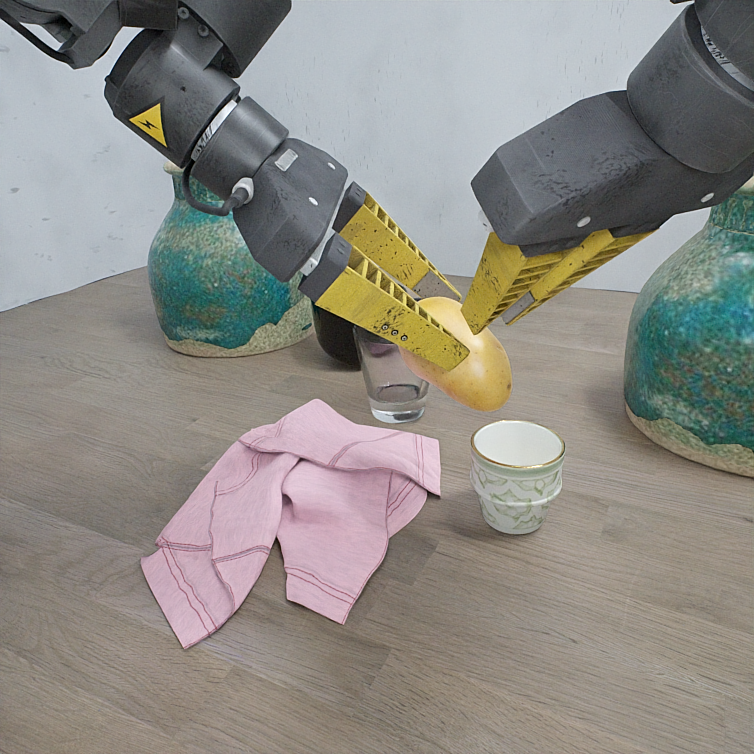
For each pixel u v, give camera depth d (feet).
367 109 3.527
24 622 1.352
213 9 1.085
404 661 1.221
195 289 2.511
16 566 1.515
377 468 1.670
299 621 1.322
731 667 1.185
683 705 1.118
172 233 2.549
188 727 1.113
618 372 2.375
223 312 2.543
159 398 2.319
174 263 2.517
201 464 1.895
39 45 1.020
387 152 3.576
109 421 2.169
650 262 3.156
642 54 2.829
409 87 3.369
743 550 1.470
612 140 0.769
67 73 3.467
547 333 2.767
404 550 1.510
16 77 3.215
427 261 1.480
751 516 1.581
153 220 4.141
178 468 1.880
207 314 2.549
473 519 1.607
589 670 1.188
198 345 2.635
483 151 3.310
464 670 1.197
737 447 1.703
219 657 1.247
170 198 4.247
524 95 3.128
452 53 3.190
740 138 0.746
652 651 1.223
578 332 2.764
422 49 3.257
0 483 1.845
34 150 3.353
